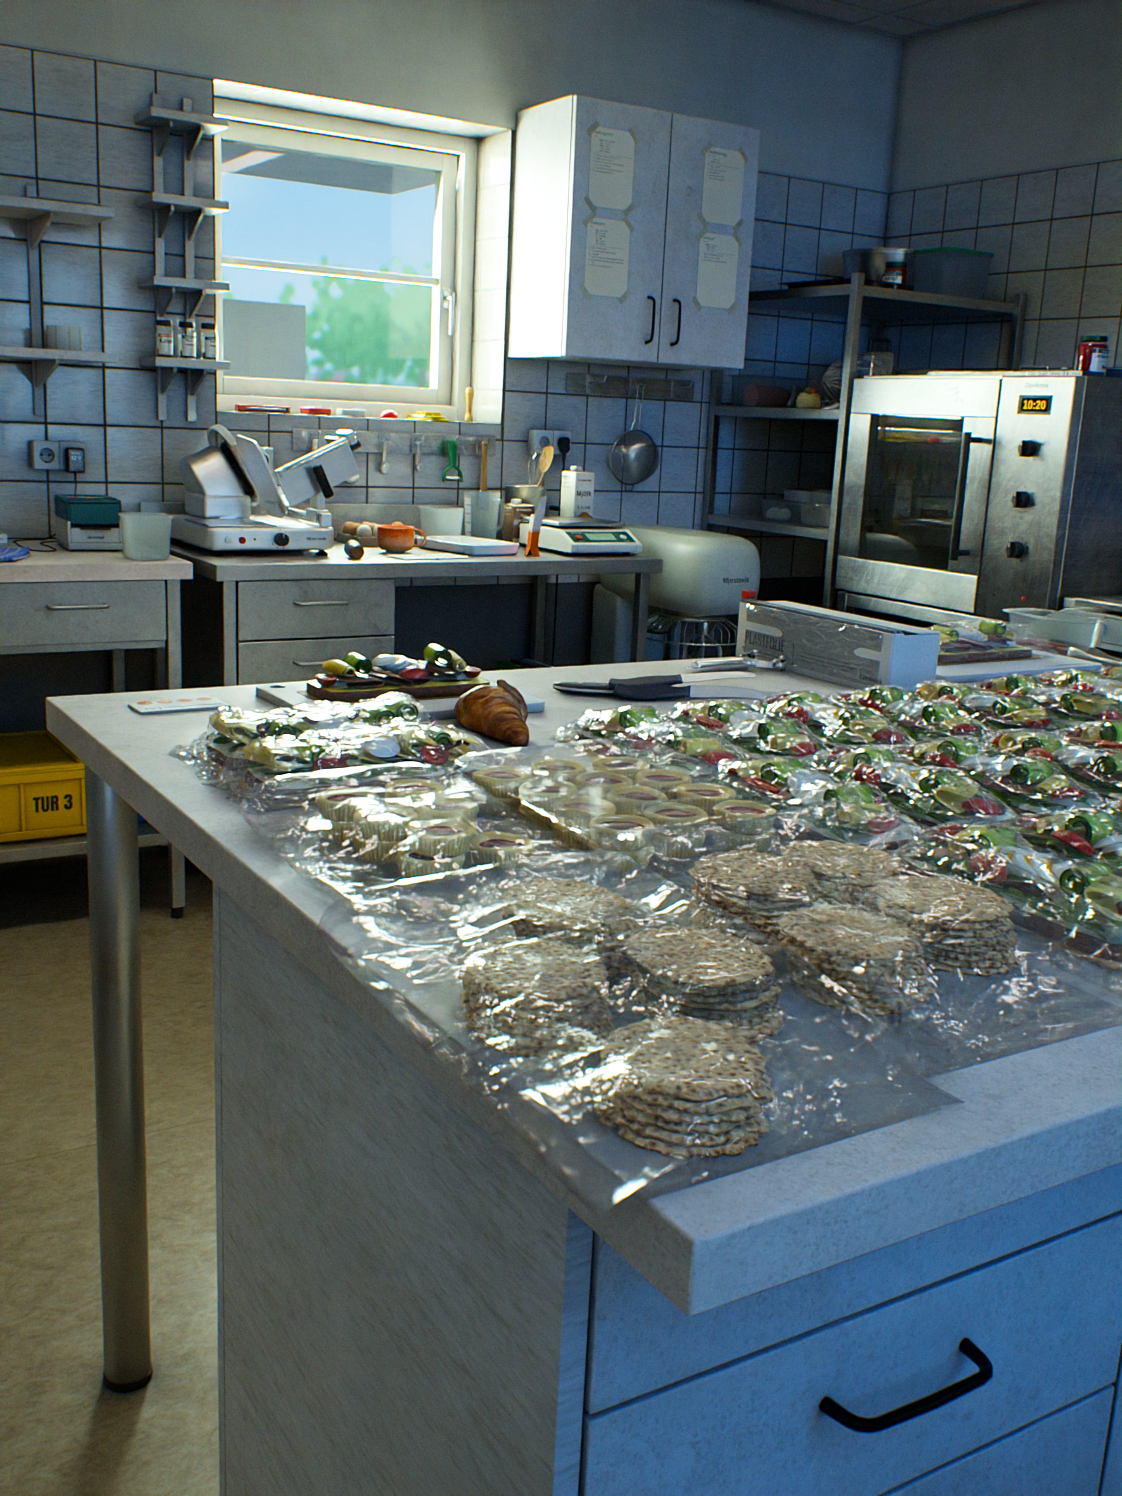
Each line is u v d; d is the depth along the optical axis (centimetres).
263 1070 118.3
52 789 342.6
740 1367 86.2
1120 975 97.2
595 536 401.4
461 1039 82.3
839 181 486.6
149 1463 174.3
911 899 99.7
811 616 207.8
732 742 153.2
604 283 409.4
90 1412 182.6
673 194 415.0
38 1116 256.8
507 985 82.4
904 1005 88.6
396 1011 88.9
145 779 135.4
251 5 373.7
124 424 380.2
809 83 471.3
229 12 371.3
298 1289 115.3
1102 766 144.2
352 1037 100.8
